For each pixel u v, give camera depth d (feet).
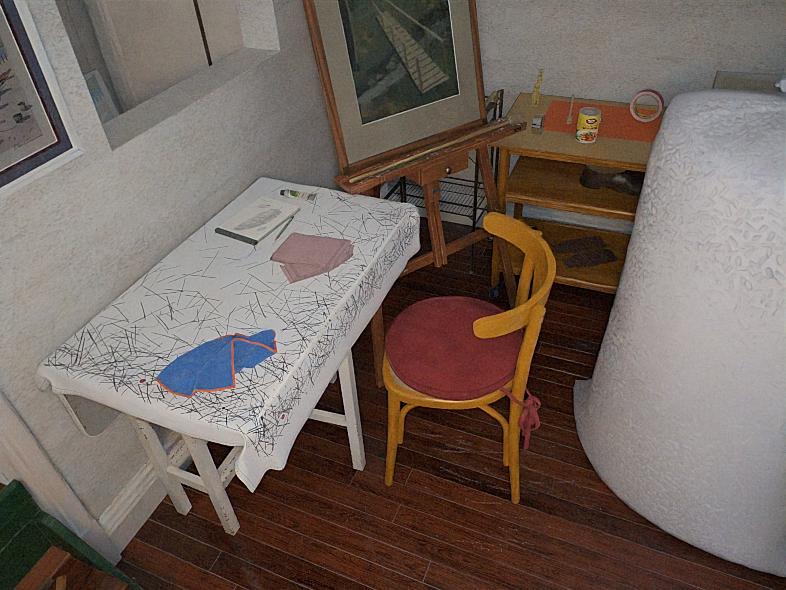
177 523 6.041
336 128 5.800
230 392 3.999
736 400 4.435
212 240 5.446
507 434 5.522
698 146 3.944
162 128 5.213
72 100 4.340
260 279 4.955
